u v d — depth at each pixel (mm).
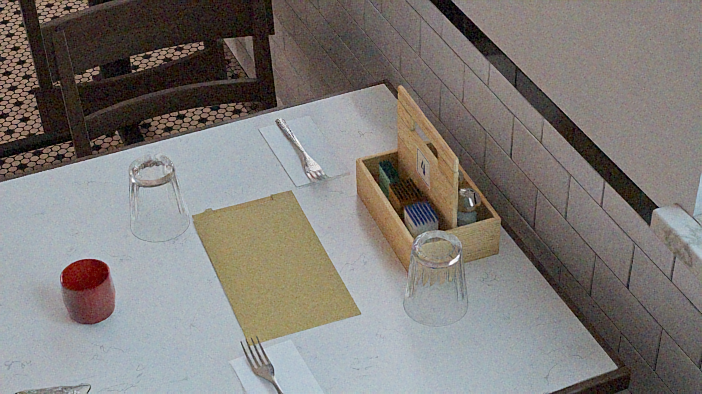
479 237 1638
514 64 1722
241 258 1666
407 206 1650
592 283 1677
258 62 2227
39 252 1697
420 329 1561
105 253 1692
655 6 1359
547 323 1564
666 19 1346
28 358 1538
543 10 1601
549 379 1489
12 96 3355
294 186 1798
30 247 1706
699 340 1459
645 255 1526
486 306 1591
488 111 1844
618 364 1506
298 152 1858
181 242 1706
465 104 1916
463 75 1896
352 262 1664
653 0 1360
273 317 1581
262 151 1868
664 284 1500
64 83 2113
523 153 1770
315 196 1779
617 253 1589
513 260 1659
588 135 1577
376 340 1548
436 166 1617
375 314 1584
